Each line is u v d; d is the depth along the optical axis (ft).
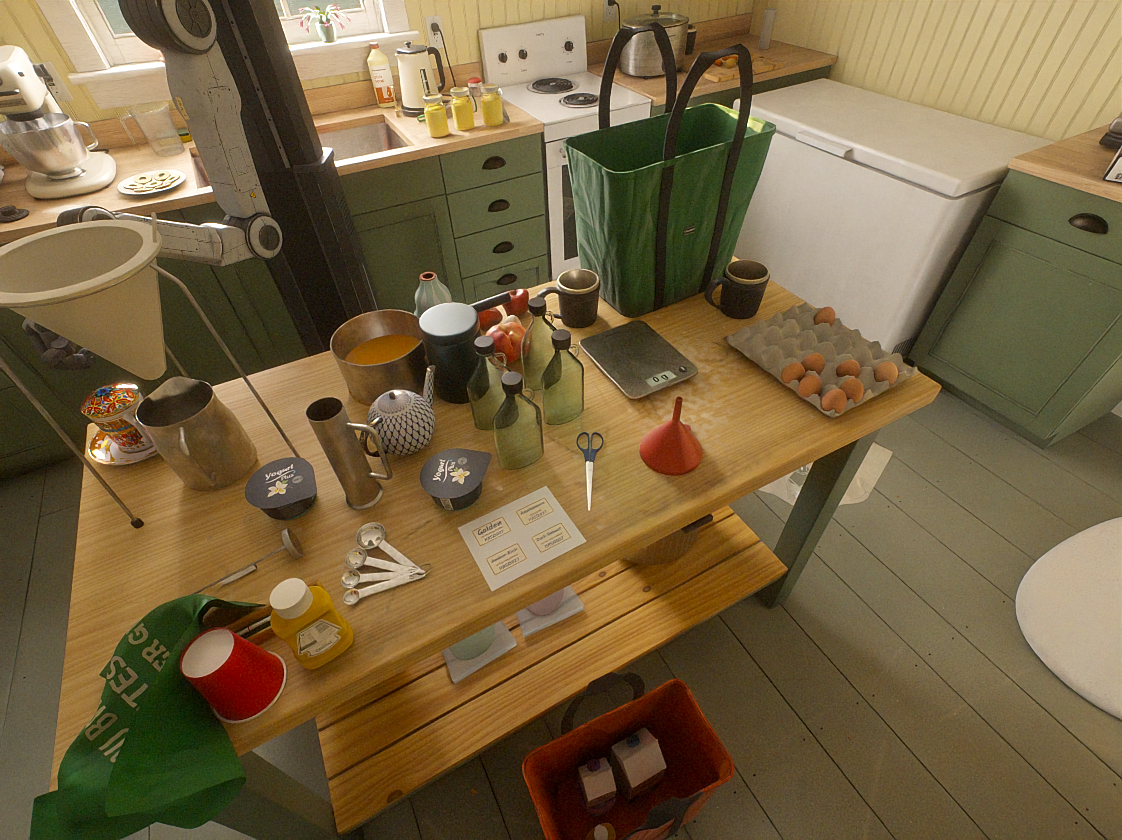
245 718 2.308
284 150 4.452
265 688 2.308
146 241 2.436
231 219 4.175
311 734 5.000
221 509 3.084
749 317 4.151
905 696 5.053
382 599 2.669
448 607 2.627
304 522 3.002
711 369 3.770
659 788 4.605
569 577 2.777
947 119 7.220
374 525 2.921
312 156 4.532
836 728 4.886
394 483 3.168
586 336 4.082
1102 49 6.354
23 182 6.322
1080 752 4.728
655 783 4.419
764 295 4.370
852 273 7.488
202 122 3.716
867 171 6.813
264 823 3.157
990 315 6.701
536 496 3.063
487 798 4.613
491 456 3.020
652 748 4.153
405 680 4.520
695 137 4.260
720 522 5.471
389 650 2.495
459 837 4.441
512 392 2.813
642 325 4.053
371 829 4.501
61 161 5.824
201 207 6.150
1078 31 6.469
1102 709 4.930
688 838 4.385
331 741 4.232
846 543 6.160
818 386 3.379
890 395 3.529
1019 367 6.632
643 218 3.623
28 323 3.026
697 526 4.500
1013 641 5.368
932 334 7.374
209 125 3.716
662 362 3.748
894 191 6.612
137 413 2.912
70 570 6.286
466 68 8.307
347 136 7.703
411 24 7.722
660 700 4.336
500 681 4.488
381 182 6.855
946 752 4.744
